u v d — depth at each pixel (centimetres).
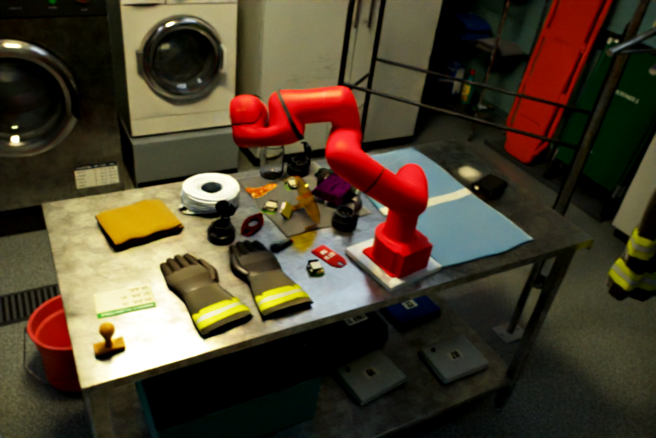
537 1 403.5
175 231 158.0
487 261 162.9
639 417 233.8
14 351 228.4
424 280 152.9
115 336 125.9
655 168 309.7
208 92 325.4
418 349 224.8
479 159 215.2
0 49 233.8
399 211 133.6
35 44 243.7
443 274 155.9
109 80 265.4
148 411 171.8
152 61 297.1
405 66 319.2
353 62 352.2
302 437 187.3
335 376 208.4
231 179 174.6
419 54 372.4
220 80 324.8
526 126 405.0
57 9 239.1
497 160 412.3
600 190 385.5
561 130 405.3
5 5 229.8
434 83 490.5
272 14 311.1
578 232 180.5
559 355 258.0
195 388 198.2
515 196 195.1
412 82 382.6
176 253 151.5
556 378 246.5
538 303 197.8
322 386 205.1
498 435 219.5
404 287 149.7
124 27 285.5
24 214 284.0
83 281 139.1
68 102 257.9
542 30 386.1
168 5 289.4
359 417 195.9
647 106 331.5
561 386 243.1
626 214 329.9
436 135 436.4
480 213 183.0
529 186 385.3
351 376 206.4
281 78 335.2
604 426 228.2
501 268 163.0
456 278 155.1
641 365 258.2
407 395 205.8
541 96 391.5
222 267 148.7
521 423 225.2
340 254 158.5
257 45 324.5
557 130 408.4
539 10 403.4
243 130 134.4
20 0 231.2
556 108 385.1
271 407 178.1
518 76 430.9
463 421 223.2
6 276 262.8
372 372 208.9
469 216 180.8
